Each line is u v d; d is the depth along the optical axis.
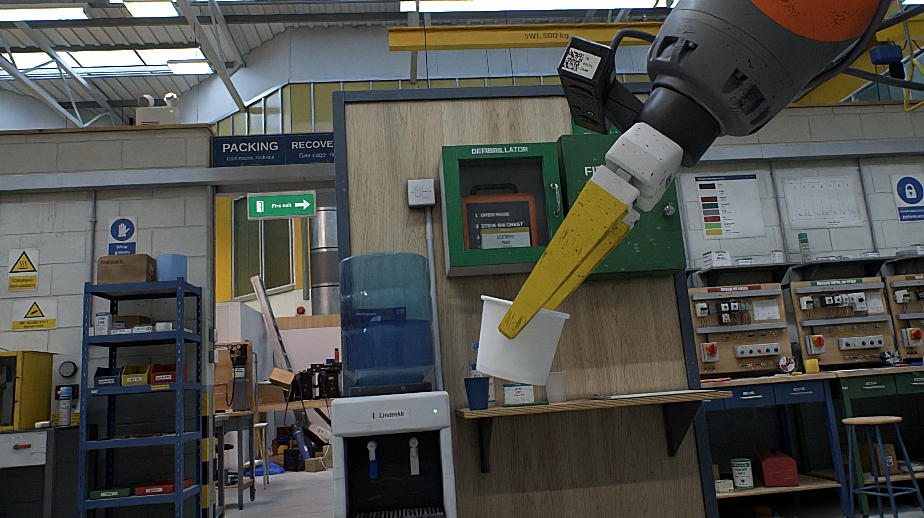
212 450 4.630
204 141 4.905
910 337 4.712
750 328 4.652
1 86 15.470
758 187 5.209
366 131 2.251
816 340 4.618
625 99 0.473
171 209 4.784
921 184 5.332
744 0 0.419
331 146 5.073
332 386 9.975
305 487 7.515
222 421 5.293
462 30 8.390
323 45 13.865
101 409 4.475
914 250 5.017
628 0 4.093
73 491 4.360
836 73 0.466
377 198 2.207
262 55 14.404
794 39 0.418
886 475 3.780
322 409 11.605
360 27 14.017
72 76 14.584
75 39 13.685
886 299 5.114
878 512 4.254
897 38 8.833
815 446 4.839
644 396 1.877
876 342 4.700
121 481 4.398
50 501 3.774
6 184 4.620
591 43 0.433
